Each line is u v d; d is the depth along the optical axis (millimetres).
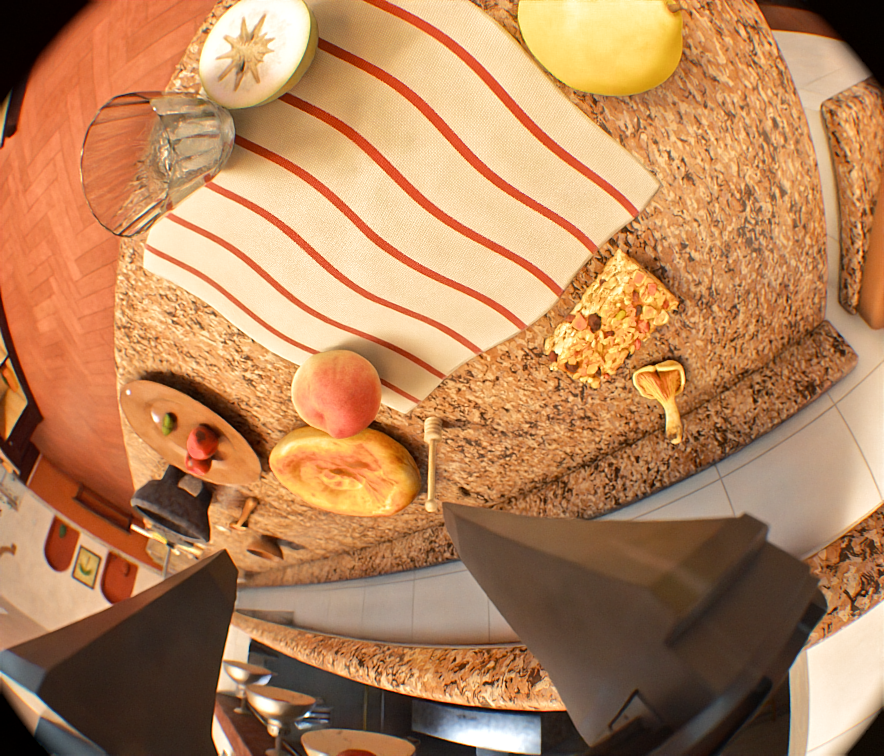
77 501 3468
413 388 341
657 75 79
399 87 140
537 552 51
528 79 133
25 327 1050
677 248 212
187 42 367
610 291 221
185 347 292
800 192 135
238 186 178
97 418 1948
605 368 268
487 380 333
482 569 76
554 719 2097
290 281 245
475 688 137
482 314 273
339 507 480
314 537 750
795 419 253
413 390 343
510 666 139
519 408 365
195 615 54
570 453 437
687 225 195
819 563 60
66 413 1926
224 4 63
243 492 570
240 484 492
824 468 198
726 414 323
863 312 172
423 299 263
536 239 221
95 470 3014
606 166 172
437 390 344
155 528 838
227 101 103
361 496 474
